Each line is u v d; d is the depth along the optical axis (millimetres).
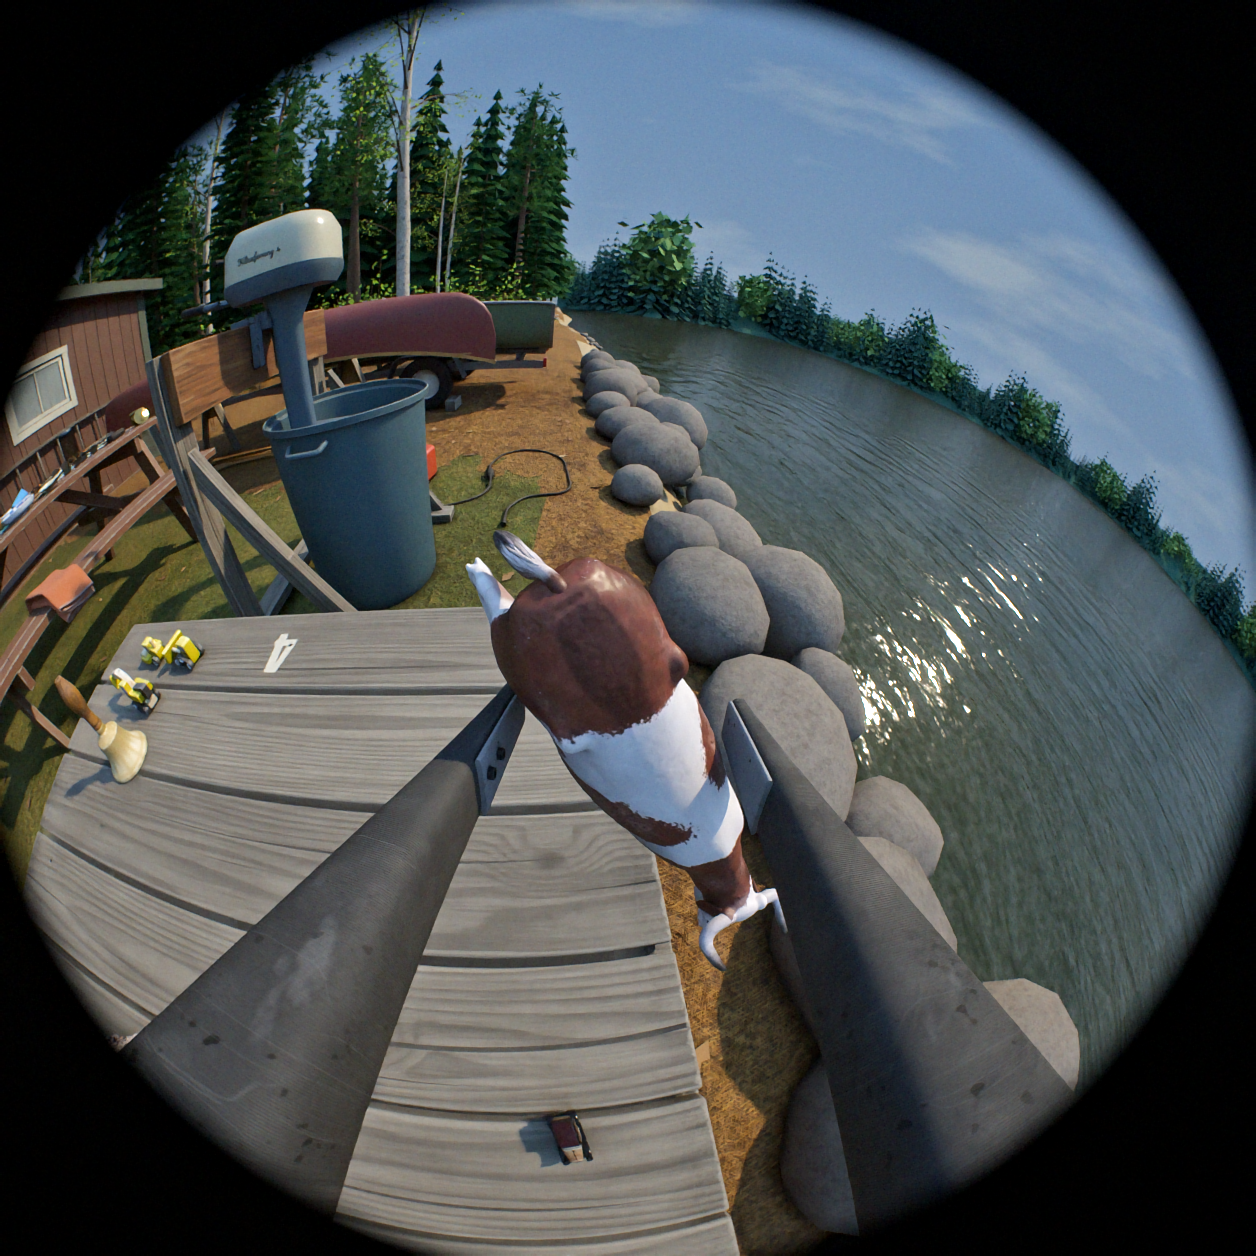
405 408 935
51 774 422
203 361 506
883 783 1103
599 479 2122
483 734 75
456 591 1373
